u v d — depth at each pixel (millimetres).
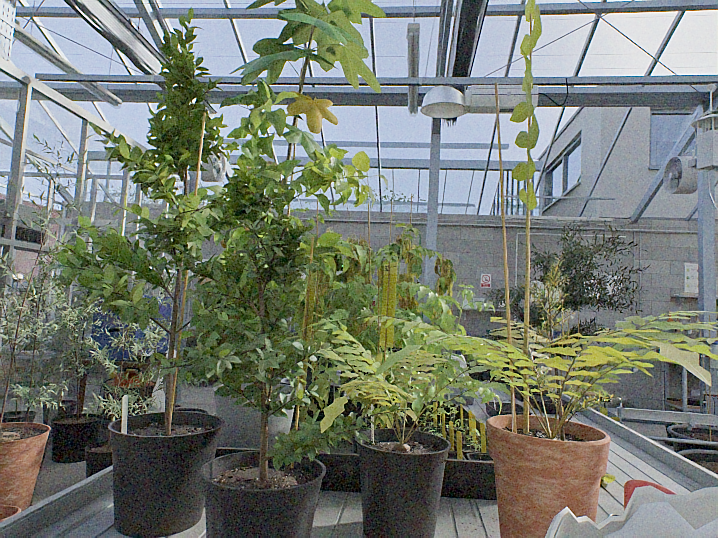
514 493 847
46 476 3387
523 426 952
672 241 7279
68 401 4731
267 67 1524
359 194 1398
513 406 883
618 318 7248
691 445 3939
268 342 749
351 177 1401
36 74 3628
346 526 1076
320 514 1130
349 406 2028
